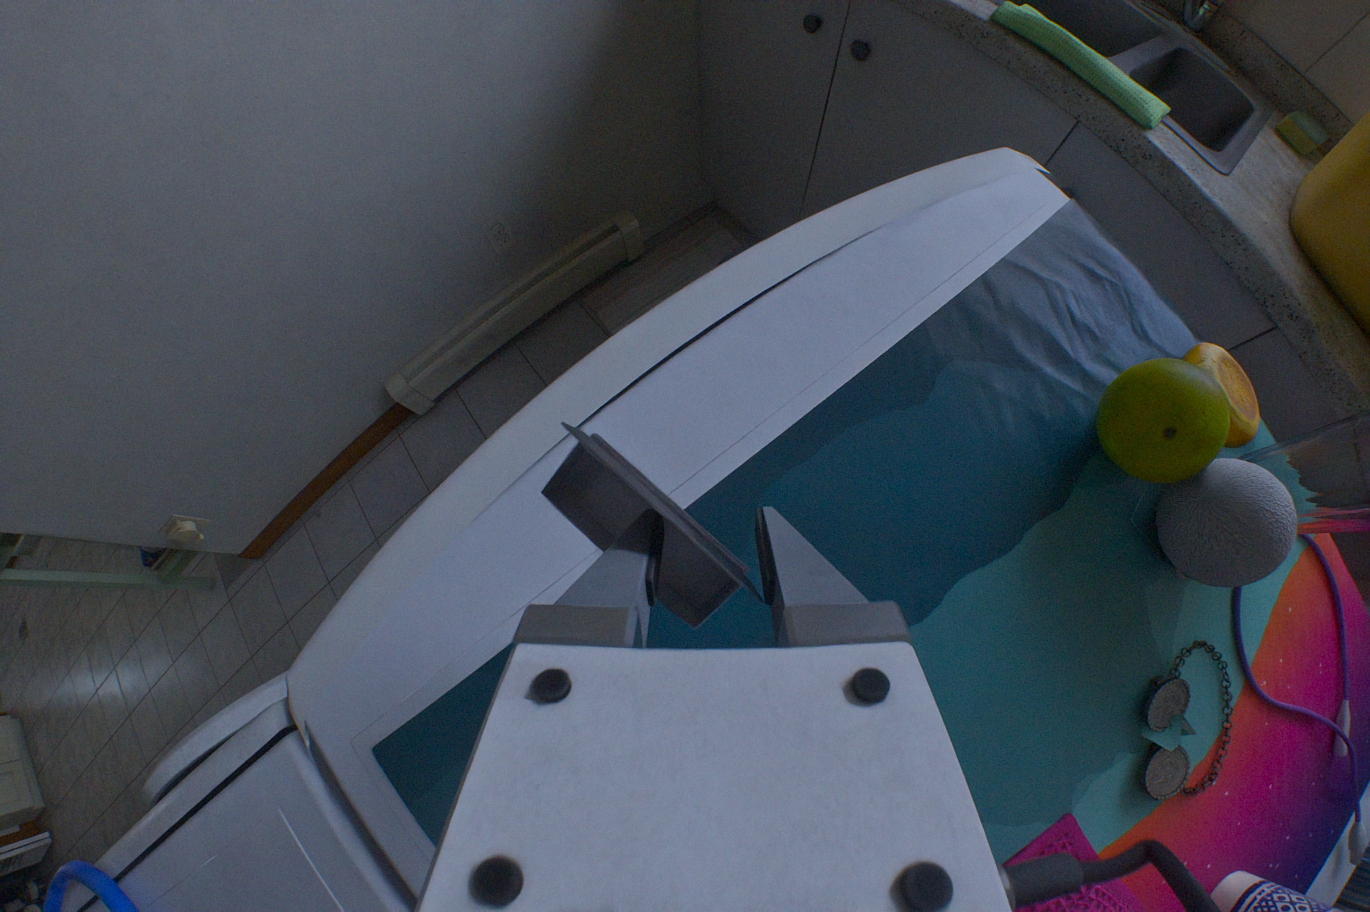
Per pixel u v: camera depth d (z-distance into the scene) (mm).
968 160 259
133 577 927
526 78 698
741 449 220
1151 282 228
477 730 197
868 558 205
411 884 181
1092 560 196
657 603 206
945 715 186
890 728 56
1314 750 151
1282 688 165
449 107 657
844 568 205
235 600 1214
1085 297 228
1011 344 223
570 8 615
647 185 1175
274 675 1153
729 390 228
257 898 181
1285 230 295
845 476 214
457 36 551
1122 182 399
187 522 900
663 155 1105
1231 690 170
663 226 1381
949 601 198
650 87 881
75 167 302
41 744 1111
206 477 874
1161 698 167
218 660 1171
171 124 366
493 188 879
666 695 64
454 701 200
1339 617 165
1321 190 242
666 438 225
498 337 1237
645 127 983
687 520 147
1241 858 144
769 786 51
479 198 878
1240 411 164
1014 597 196
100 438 581
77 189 321
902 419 218
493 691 201
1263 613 177
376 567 220
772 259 244
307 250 691
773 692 63
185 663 1174
